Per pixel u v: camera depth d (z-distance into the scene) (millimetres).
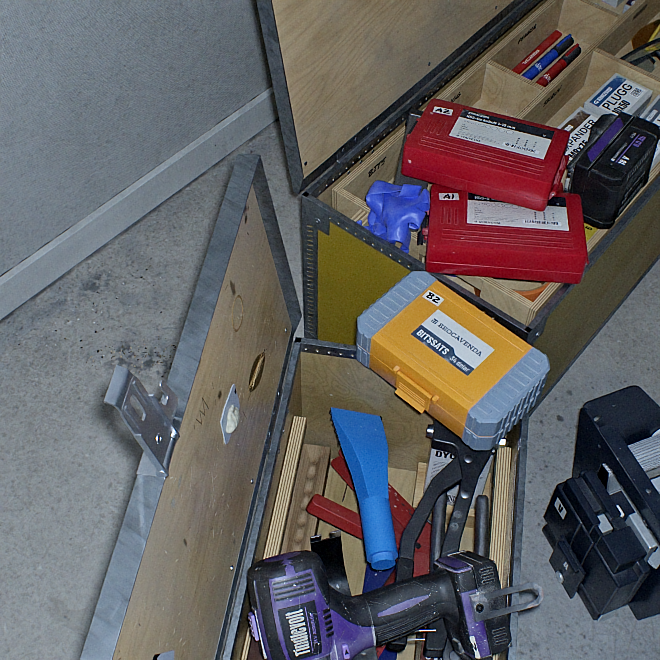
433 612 878
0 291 1369
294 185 1153
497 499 1046
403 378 999
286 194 1556
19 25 1157
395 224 1108
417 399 1004
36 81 1225
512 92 1337
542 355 998
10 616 1153
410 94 1258
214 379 824
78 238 1434
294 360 1062
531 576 1189
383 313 1025
